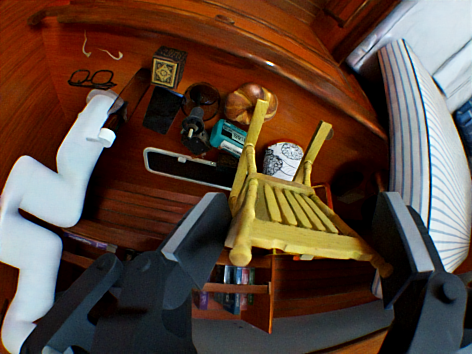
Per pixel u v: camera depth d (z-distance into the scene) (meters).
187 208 0.839
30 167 0.182
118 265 0.051
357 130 0.426
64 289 0.473
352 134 0.441
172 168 0.640
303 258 0.087
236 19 0.328
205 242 0.068
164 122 0.432
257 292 0.592
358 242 0.053
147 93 0.360
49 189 0.214
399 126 0.340
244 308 0.582
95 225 0.454
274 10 0.567
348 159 0.539
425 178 0.270
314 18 0.759
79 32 0.195
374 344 0.359
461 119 0.481
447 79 0.384
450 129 0.392
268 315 0.570
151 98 0.363
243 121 0.397
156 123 0.435
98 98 0.329
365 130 0.421
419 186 0.279
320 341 0.432
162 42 0.257
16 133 0.204
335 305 0.885
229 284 0.569
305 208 0.071
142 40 0.247
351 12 0.467
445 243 0.290
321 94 0.307
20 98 0.184
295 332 0.551
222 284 0.559
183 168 0.637
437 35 0.289
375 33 0.409
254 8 0.456
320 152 0.522
